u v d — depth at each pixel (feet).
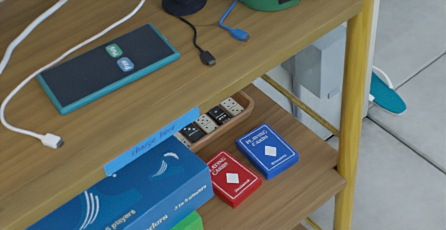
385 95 5.790
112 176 2.925
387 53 6.204
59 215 2.805
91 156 2.198
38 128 2.300
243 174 3.538
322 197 3.478
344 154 3.434
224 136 3.809
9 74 2.497
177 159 2.963
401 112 5.661
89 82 2.390
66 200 2.144
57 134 2.275
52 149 2.231
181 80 2.409
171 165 2.942
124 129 2.268
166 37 2.575
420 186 5.174
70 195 2.143
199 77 2.412
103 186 2.891
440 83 5.897
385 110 5.717
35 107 2.370
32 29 2.668
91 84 2.382
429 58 6.119
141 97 2.365
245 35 2.521
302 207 3.445
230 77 2.401
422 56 6.143
